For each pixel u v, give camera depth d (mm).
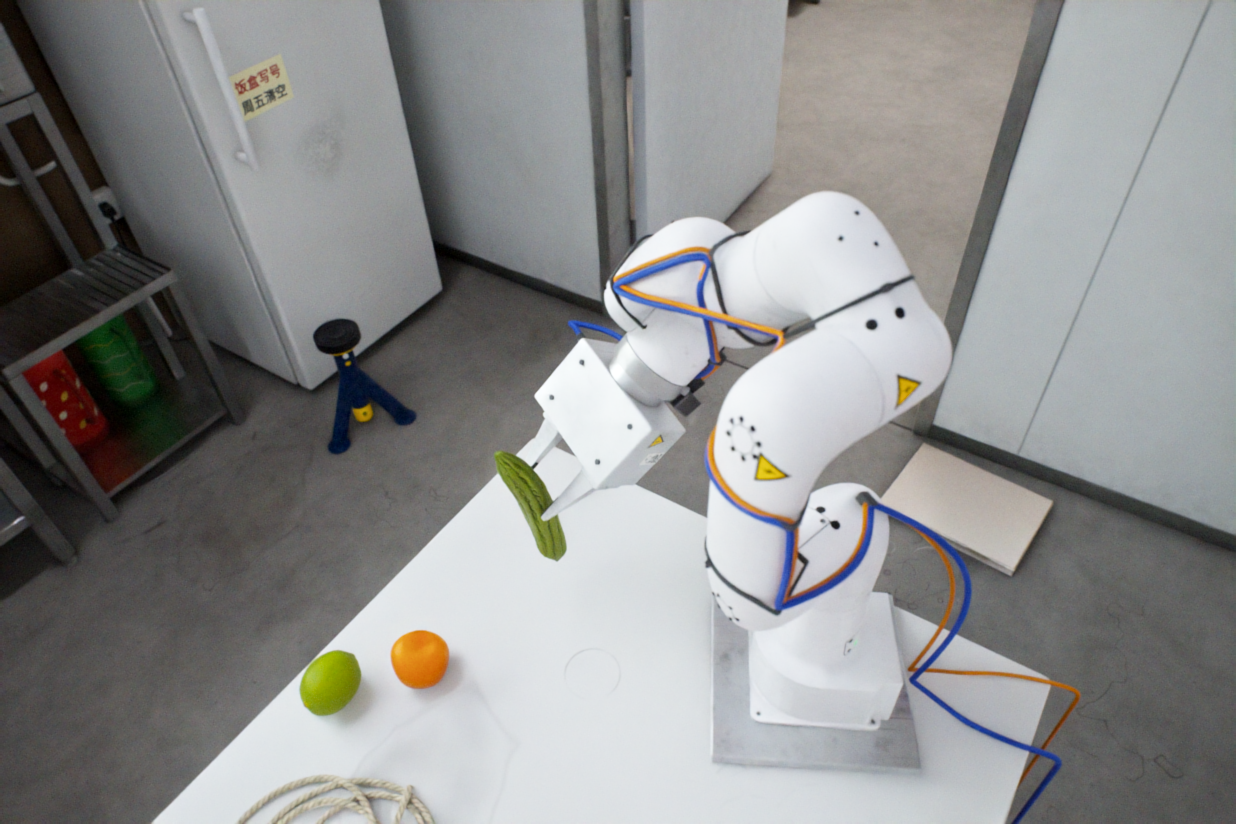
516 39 2156
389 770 878
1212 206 1514
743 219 2965
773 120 3009
